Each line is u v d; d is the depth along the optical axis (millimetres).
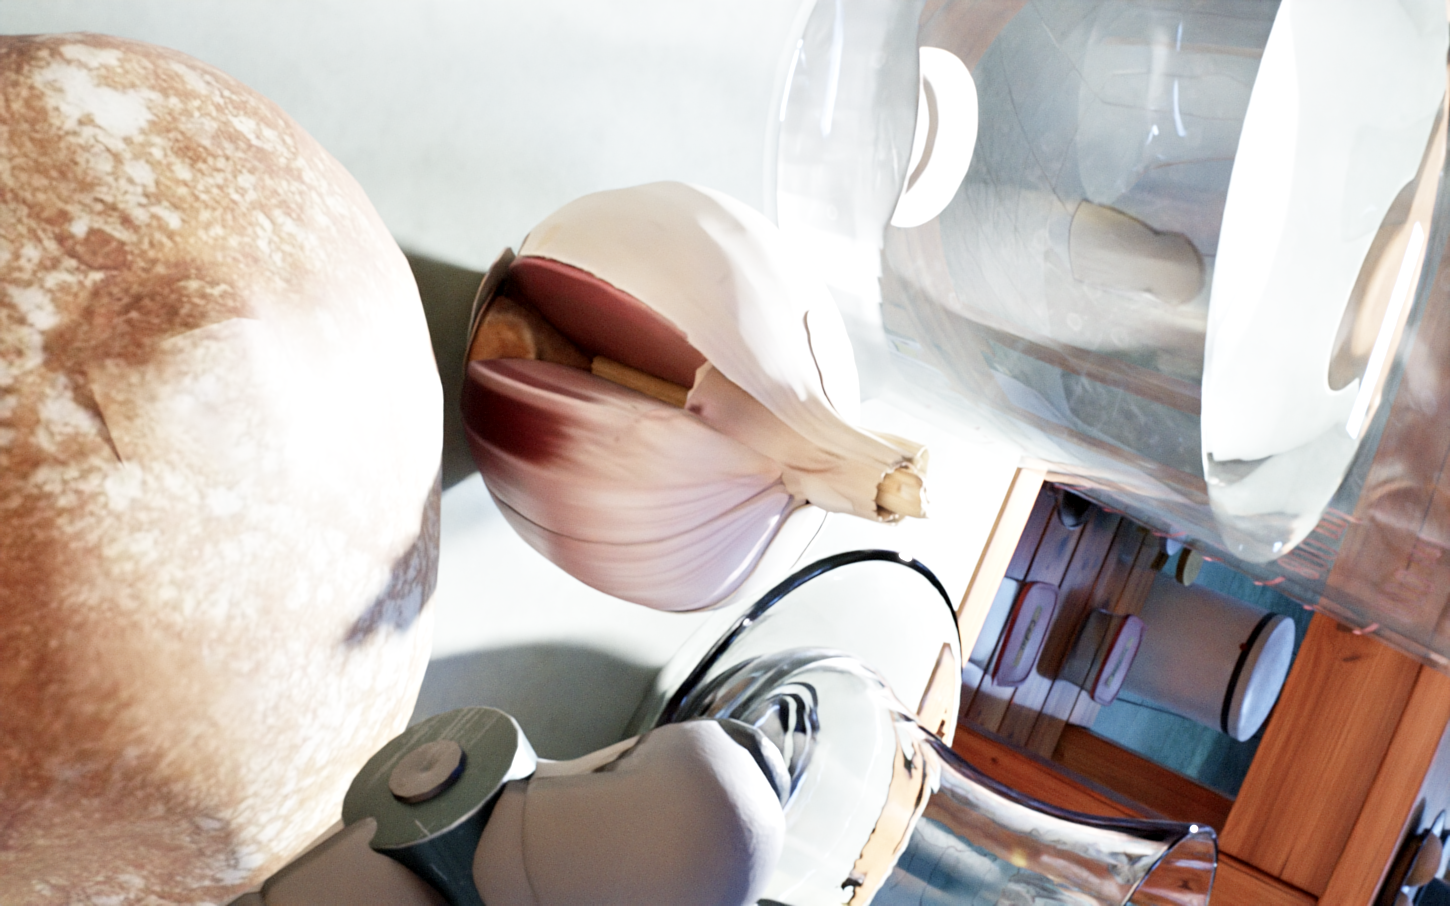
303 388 101
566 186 184
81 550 85
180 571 91
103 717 87
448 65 163
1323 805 1297
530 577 202
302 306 103
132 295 91
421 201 166
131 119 98
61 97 94
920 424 272
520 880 81
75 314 87
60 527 84
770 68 206
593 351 177
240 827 102
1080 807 1455
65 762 87
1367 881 1197
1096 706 2244
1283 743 1343
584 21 176
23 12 121
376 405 109
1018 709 1993
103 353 88
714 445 148
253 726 98
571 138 181
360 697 110
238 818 101
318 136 152
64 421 85
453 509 187
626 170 191
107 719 88
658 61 189
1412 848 1237
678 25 189
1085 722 2229
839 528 261
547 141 178
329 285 106
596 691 222
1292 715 1345
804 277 163
